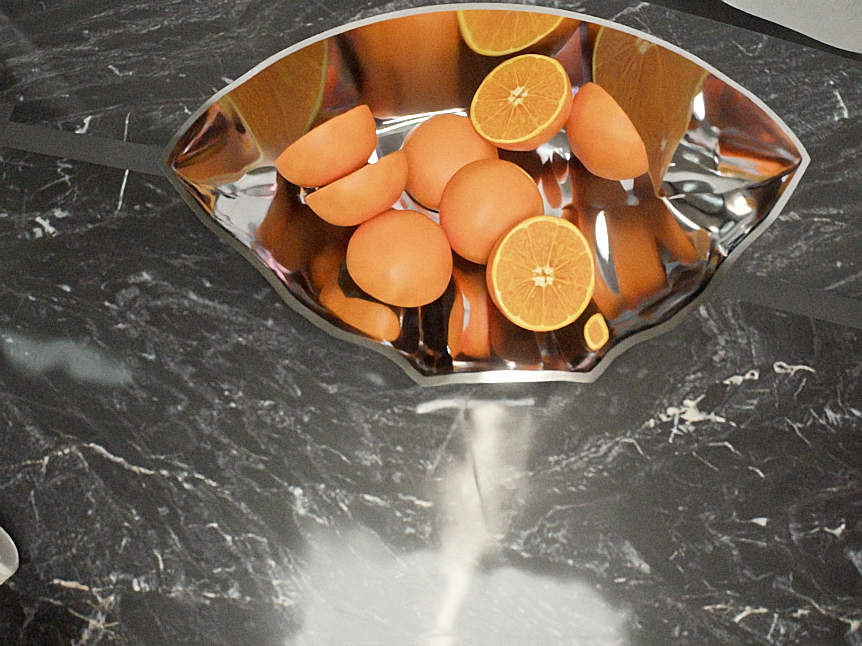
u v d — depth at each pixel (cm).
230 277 45.3
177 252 45.7
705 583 40.7
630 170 40.9
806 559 40.9
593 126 39.8
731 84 38.2
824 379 43.6
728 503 41.8
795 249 45.8
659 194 44.1
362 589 40.7
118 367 43.9
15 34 50.0
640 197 45.3
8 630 39.9
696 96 40.8
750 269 45.4
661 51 39.2
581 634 40.0
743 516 41.6
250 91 39.3
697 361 44.0
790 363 43.9
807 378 43.7
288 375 43.8
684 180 43.6
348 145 38.8
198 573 40.9
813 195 46.8
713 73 38.4
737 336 44.3
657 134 44.5
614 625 40.1
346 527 41.6
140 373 43.8
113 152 47.5
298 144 38.2
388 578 40.9
